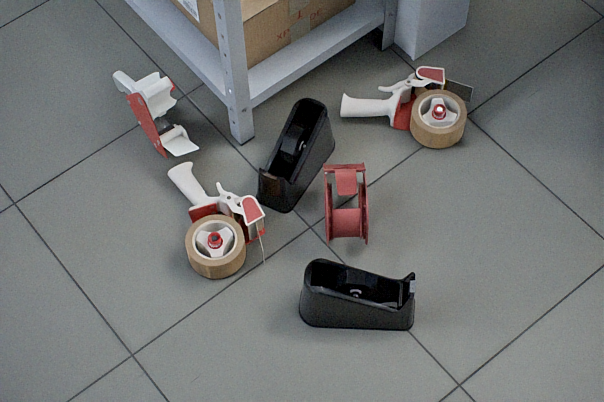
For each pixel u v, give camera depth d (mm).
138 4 1985
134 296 1789
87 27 2115
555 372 1698
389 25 2005
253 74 1889
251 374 1708
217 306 1775
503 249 1822
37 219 1875
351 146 1945
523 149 1933
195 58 1911
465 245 1827
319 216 1865
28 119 1995
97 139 1966
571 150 1929
